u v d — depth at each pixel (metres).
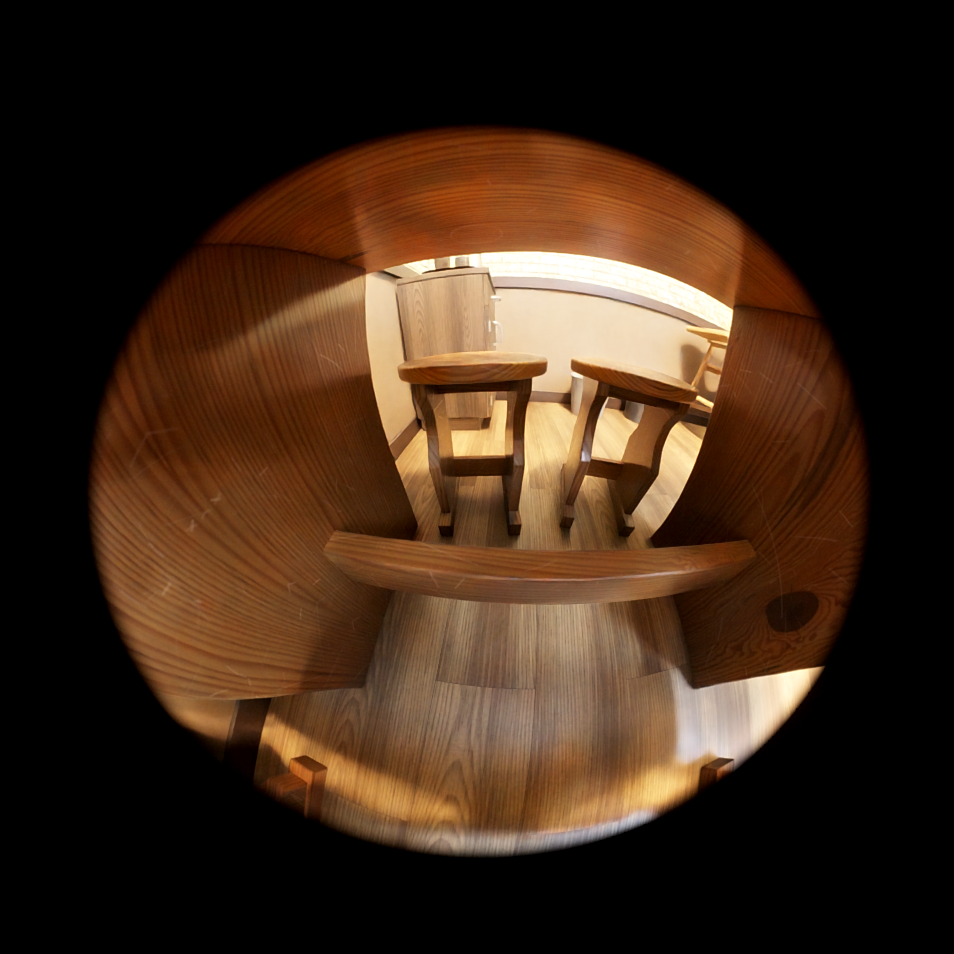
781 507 0.137
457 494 0.693
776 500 0.148
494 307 0.950
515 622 0.391
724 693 0.144
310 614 0.204
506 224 0.128
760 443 0.176
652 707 0.196
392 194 0.056
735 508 0.237
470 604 0.427
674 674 0.234
